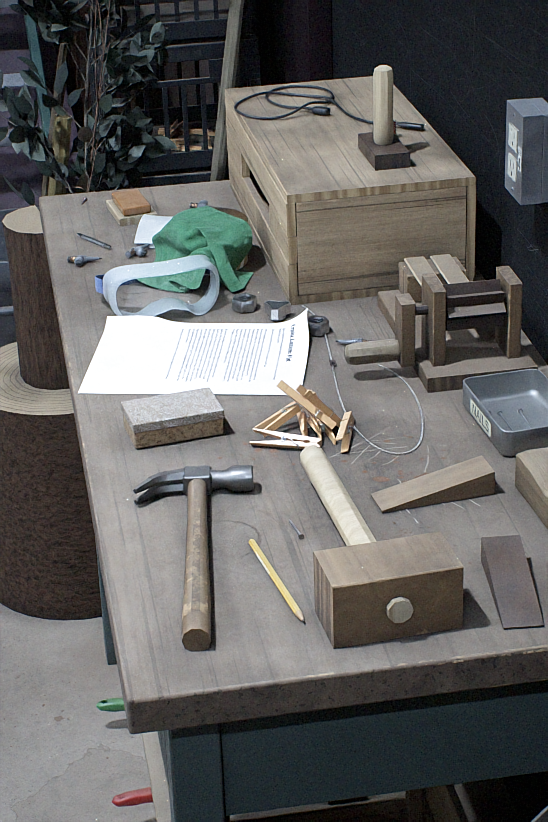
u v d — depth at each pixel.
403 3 2.964
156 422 2.119
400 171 2.491
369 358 2.258
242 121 2.726
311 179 2.474
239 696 1.706
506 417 2.170
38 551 3.307
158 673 1.725
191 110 4.150
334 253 2.474
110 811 2.871
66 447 3.211
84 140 3.464
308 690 1.717
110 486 2.055
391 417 2.185
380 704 1.801
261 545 1.929
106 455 2.122
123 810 2.872
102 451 2.131
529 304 2.436
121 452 2.127
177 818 1.807
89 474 2.082
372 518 1.972
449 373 2.241
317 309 2.480
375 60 3.219
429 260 2.465
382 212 2.461
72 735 3.051
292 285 2.483
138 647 1.765
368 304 2.489
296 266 2.471
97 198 2.903
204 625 1.754
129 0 4.013
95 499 2.029
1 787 2.933
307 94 2.806
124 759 2.988
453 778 1.858
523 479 1.990
